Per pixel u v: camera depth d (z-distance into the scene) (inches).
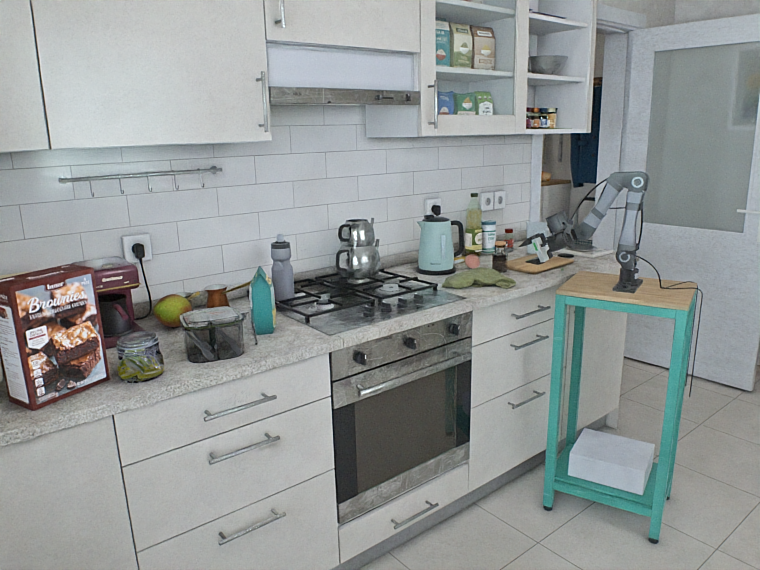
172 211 74.95
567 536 84.36
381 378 71.59
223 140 64.37
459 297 79.97
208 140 63.31
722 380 131.91
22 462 47.91
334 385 67.16
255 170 81.14
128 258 71.88
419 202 101.41
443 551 82.13
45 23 51.72
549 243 85.82
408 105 83.08
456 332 77.32
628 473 84.07
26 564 49.49
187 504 58.36
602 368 106.13
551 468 88.25
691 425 114.75
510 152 113.96
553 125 104.76
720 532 83.71
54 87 53.17
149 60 57.96
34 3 50.88
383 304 73.65
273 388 62.31
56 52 52.73
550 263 96.75
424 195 101.84
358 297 81.13
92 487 52.01
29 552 49.48
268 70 67.38
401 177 97.85
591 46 104.46
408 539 84.48
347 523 73.57
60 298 50.30
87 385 53.47
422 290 83.93
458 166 105.74
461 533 85.79
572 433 97.89
